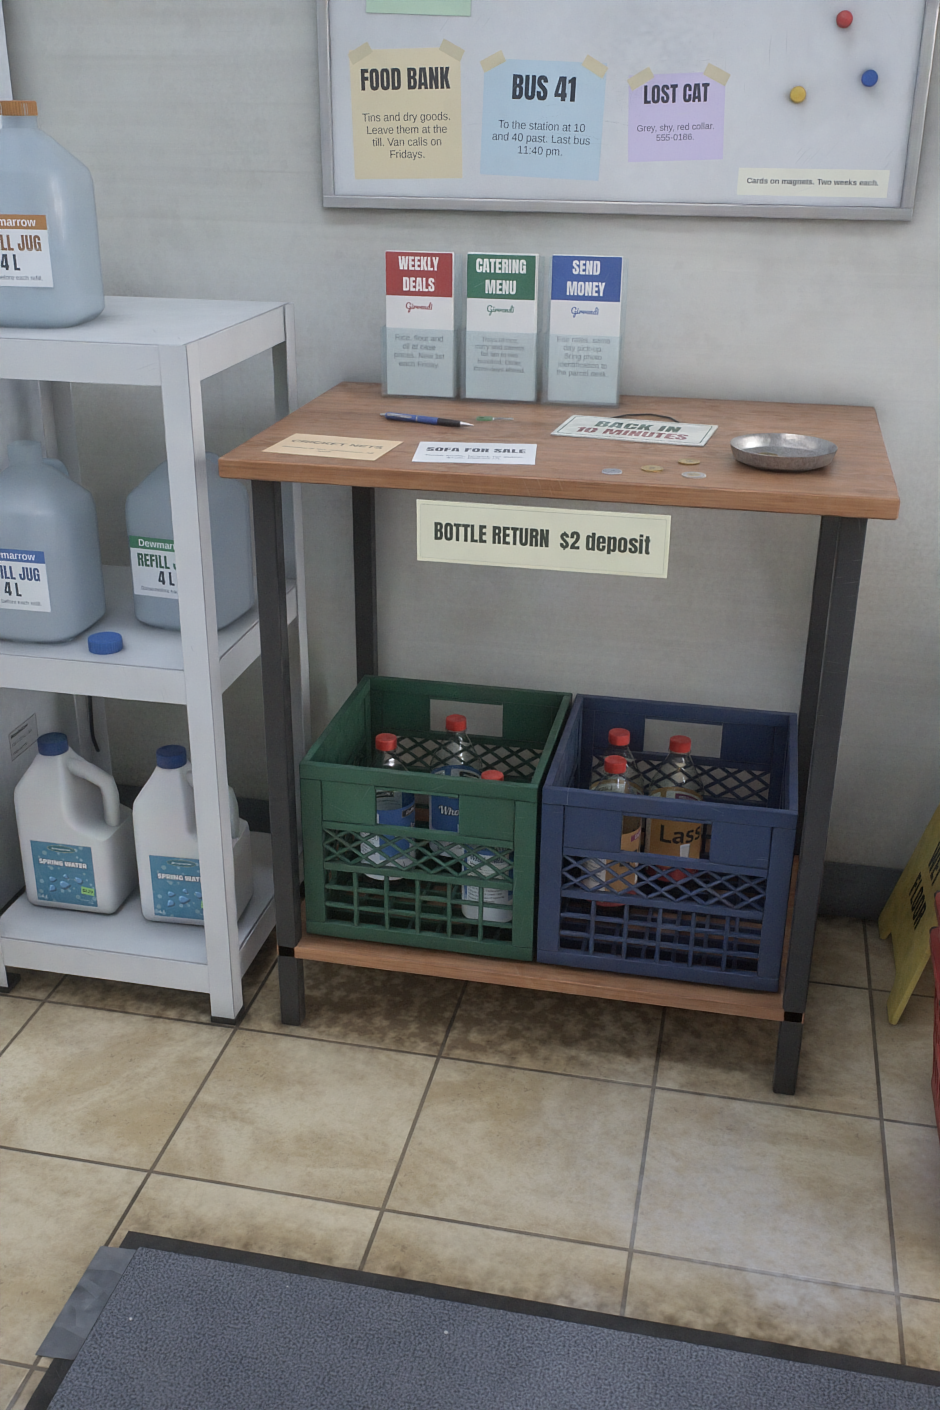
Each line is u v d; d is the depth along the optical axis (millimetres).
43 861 2108
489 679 2302
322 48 1956
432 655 2307
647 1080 1938
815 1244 1662
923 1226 1690
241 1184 1747
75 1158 1788
